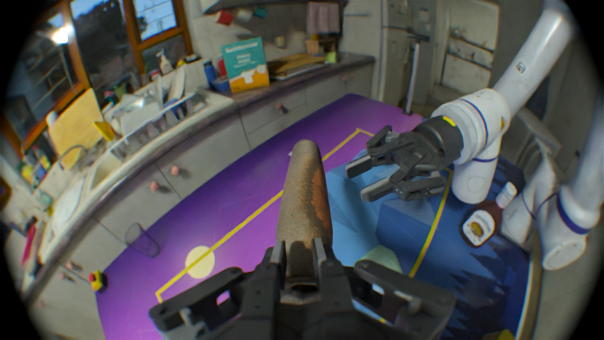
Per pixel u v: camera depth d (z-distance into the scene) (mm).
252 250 510
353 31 1446
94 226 440
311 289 148
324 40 1466
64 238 281
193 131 690
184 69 698
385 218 545
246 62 816
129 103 753
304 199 203
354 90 1486
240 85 896
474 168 261
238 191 679
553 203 169
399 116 977
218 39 997
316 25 1196
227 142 876
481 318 246
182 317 52
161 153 615
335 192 638
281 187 676
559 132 645
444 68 3067
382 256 436
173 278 436
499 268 325
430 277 388
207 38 937
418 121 932
